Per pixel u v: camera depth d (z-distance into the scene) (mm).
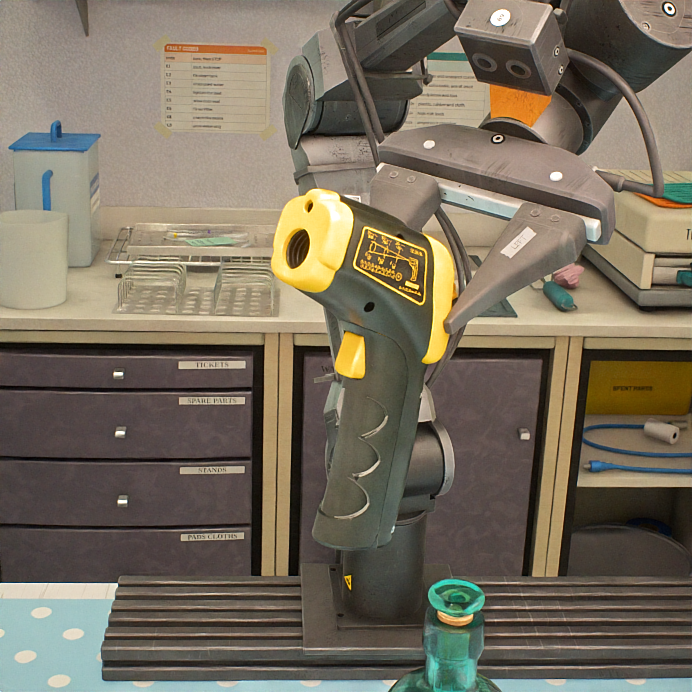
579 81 568
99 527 1873
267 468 1863
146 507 1857
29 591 975
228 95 2174
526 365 1832
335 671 860
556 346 1831
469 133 570
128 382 1785
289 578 947
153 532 1873
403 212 554
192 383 1796
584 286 2032
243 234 2114
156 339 1772
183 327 1762
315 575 942
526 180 539
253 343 1786
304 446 1852
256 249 2006
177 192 2229
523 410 1857
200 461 1845
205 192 2233
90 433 1809
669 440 2112
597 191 525
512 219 533
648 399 2246
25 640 899
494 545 1932
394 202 559
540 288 1976
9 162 2186
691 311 1904
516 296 1952
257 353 1826
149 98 2167
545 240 519
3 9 2096
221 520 1880
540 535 1940
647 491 2482
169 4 2114
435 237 2109
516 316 1830
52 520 1855
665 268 1863
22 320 1739
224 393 1809
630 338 1830
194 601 907
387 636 859
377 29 763
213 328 1766
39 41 2119
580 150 591
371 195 568
